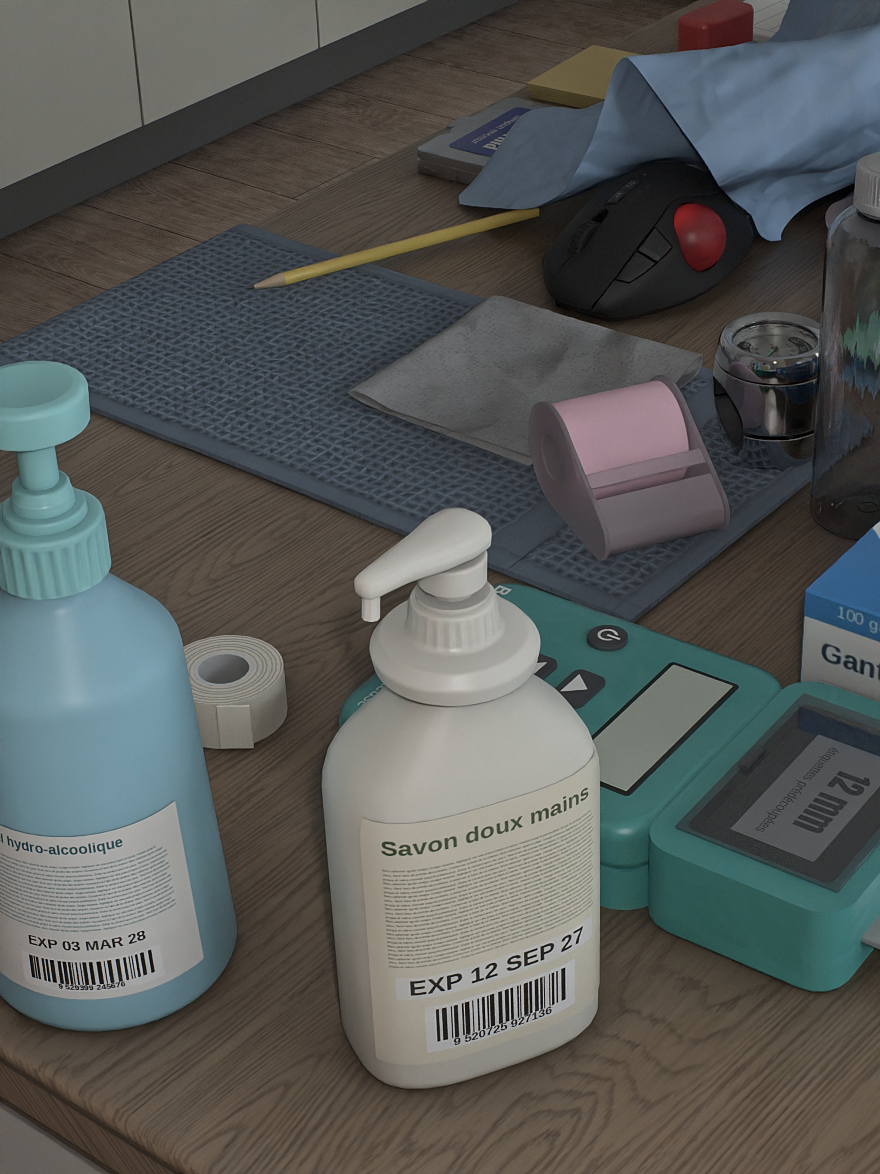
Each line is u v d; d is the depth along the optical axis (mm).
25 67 3168
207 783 697
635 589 894
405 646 614
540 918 653
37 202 3350
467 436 997
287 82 3701
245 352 1081
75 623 645
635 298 1089
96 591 651
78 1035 700
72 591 641
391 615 628
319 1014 704
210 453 1000
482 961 652
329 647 874
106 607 651
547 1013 674
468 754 619
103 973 686
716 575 907
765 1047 685
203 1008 708
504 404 1017
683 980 711
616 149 1124
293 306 1121
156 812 669
